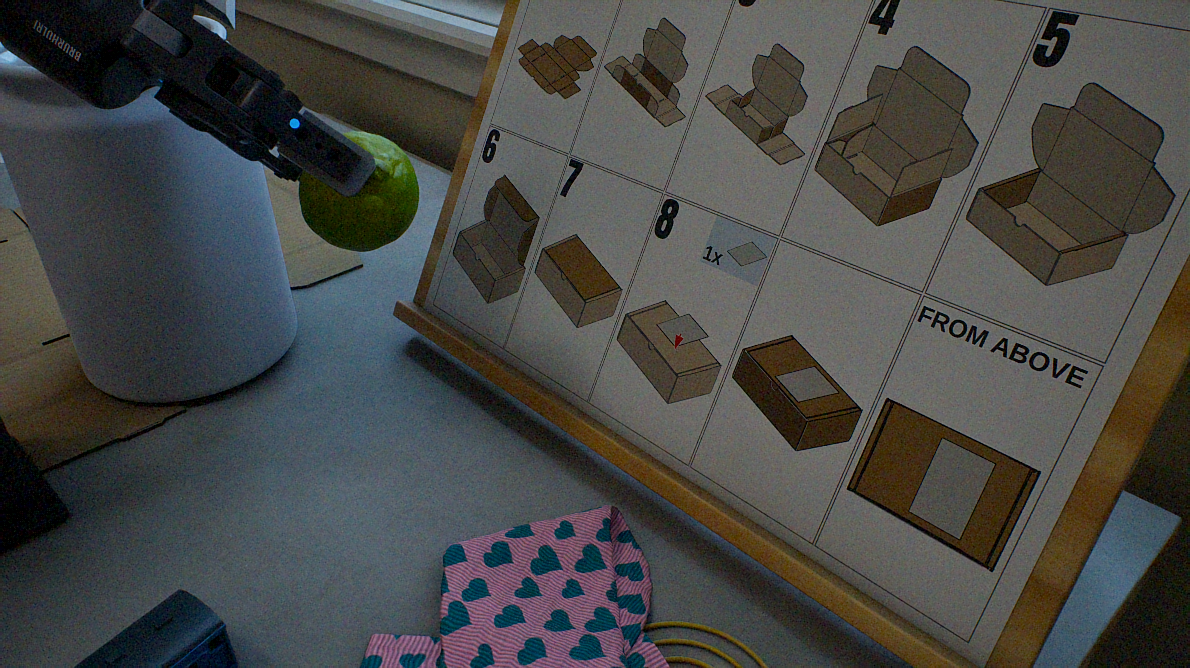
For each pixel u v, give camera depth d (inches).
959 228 15.83
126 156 19.37
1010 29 15.49
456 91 40.78
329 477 20.66
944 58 16.20
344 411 22.76
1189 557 24.47
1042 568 14.64
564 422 20.86
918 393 16.11
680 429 19.38
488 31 36.64
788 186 18.07
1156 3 14.09
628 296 20.54
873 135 16.97
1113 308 14.20
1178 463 23.72
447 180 35.27
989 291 15.43
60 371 24.18
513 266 23.04
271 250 23.28
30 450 21.40
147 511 19.78
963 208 15.81
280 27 52.33
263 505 19.90
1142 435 13.86
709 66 19.50
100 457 21.34
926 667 15.20
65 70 15.46
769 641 16.69
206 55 14.19
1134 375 13.98
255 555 18.64
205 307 21.80
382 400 23.13
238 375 23.13
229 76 15.76
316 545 18.86
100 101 16.10
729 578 17.99
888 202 16.70
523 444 21.58
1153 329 13.85
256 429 22.18
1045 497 14.66
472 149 24.40
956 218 15.88
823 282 17.44
